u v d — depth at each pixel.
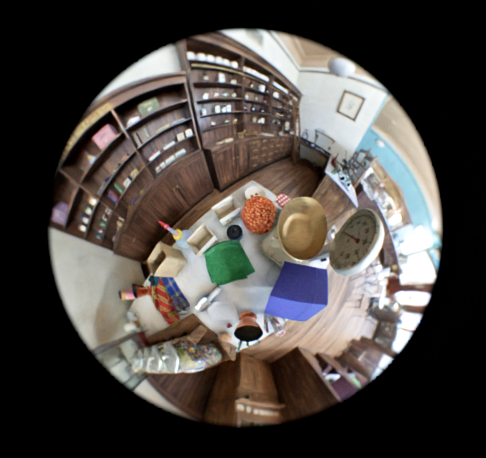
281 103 0.614
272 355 0.422
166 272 0.259
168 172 0.736
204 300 0.296
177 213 1.306
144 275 0.844
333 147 1.058
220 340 0.192
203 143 0.849
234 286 0.332
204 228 0.382
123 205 0.436
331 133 0.731
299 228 0.303
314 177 2.028
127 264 0.534
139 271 0.772
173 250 0.313
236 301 0.305
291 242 0.284
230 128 0.983
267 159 1.811
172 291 0.295
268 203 0.362
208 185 1.458
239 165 1.451
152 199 0.765
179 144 0.698
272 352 0.471
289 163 2.224
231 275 0.342
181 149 0.767
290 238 0.289
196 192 1.360
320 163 1.918
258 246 0.396
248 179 1.833
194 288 0.320
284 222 0.302
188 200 1.334
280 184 1.785
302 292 0.158
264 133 1.266
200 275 0.346
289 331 0.697
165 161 0.703
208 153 0.966
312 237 0.283
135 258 0.785
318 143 1.386
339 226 1.399
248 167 1.641
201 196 1.503
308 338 0.504
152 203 0.796
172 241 1.326
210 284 0.333
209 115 0.539
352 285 0.784
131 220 0.556
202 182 1.312
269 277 0.344
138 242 0.790
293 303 0.146
